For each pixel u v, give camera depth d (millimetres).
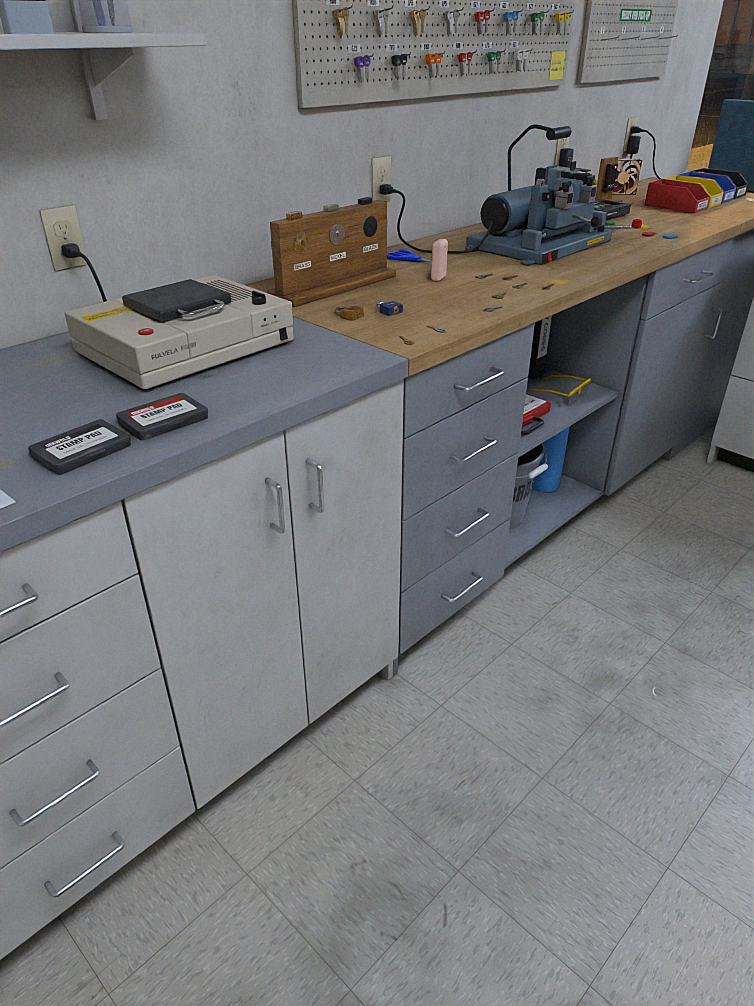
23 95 1286
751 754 1713
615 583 2234
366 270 1802
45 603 1030
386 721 1790
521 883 1454
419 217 2134
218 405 1218
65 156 1374
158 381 1262
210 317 1329
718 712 1818
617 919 1397
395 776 1660
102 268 1511
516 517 2263
